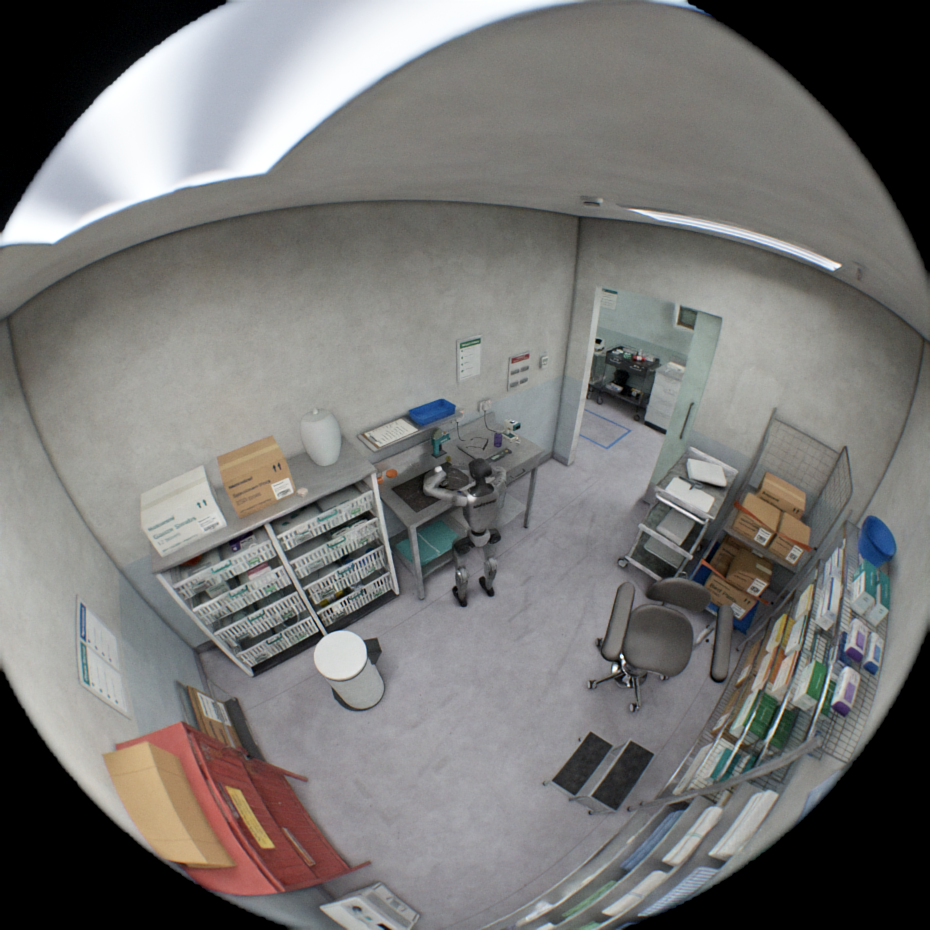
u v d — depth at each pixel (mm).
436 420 2469
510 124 452
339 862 814
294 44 137
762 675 1365
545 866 1042
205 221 1146
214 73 134
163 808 376
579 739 1737
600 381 5869
